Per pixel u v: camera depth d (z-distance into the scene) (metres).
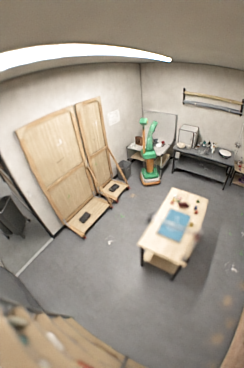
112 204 3.352
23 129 1.601
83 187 3.012
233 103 2.611
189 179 3.765
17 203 3.604
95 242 2.666
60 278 2.142
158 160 3.943
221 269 2.002
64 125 2.159
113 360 0.933
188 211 2.037
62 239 2.738
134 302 1.831
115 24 0.503
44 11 0.236
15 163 1.731
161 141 3.984
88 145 2.758
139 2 0.284
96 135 2.845
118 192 3.400
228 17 0.276
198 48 1.021
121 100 3.181
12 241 2.686
